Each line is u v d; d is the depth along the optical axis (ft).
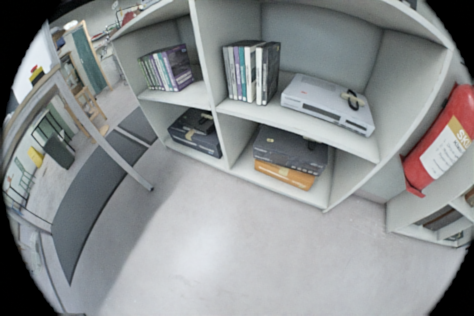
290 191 2.278
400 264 1.236
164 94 1.884
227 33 1.130
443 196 0.622
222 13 0.914
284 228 2.164
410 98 0.572
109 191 2.656
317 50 1.582
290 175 2.144
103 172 3.021
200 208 2.449
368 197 2.172
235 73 1.302
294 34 1.540
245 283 1.677
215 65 1.226
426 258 0.940
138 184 2.781
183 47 1.528
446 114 0.364
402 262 1.240
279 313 1.316
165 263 1.841
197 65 2.603
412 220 1.160
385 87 0.987
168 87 1.866
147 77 1.856
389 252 1.494
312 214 2.251
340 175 2.003
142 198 2.577
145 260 1.831
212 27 0.930
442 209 0.756
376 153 1.032
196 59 2.592
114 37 1.036
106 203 2.473
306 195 2.212
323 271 1.646
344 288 1.372
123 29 0.911
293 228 2.148
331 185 2.268
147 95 1.982
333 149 2.729
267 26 1.593
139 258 1.838
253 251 1.982
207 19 0.831
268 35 1.716
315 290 1.473
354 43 1.193
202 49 0.987
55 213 2.044
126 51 1.444
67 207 2.260
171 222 2.293
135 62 1.711
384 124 1.004
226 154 2.214
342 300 1.241
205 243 2.081
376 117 1.195
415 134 0.925
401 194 1.691
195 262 1.886
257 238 2.103
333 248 1.845
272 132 2.163
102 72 6.301
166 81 1.763
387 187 1.735
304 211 2.300
